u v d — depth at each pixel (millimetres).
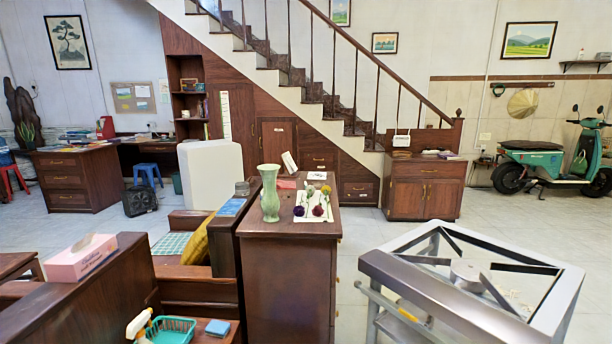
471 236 1260
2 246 2603
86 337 884
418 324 977
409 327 1156
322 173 1968
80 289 855
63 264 843
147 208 3333
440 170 2812
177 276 1325
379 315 1191
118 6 3761
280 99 3112
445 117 3076
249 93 3113
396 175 2853
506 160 4043
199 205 2685
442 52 3693
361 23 3649
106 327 966
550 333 747
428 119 3944
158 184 4405
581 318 1721
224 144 2712
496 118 3887
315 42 3746
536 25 3536
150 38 3852
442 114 3069
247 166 3362
